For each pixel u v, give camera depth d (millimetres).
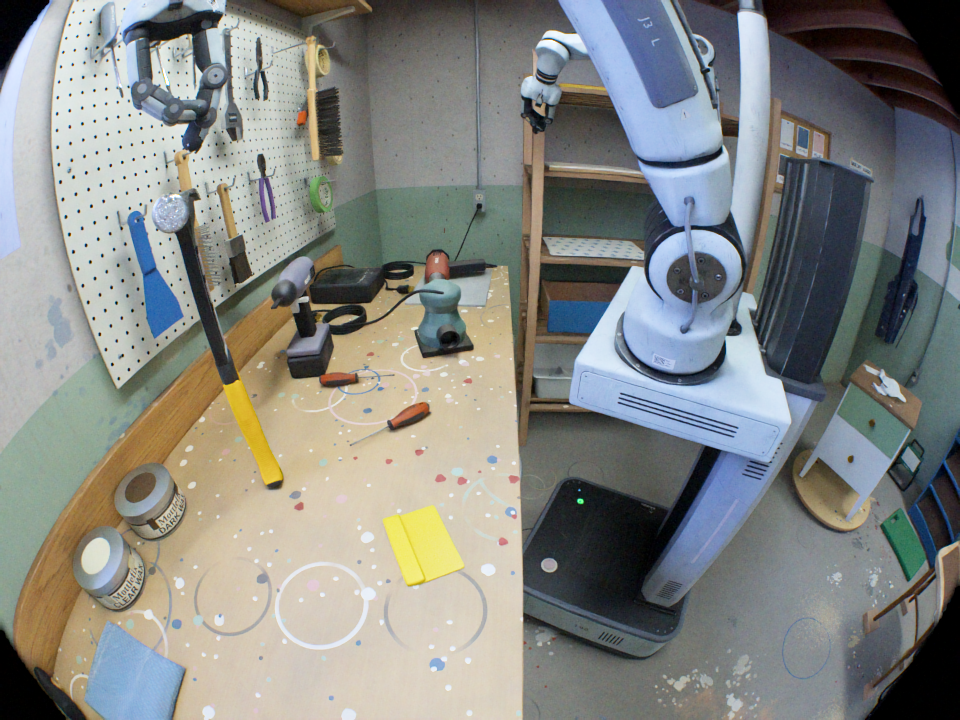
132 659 206
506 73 1381
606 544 1026
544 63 775
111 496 368
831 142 1243
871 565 818
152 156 425
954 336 807
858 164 1247
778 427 379
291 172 896
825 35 889
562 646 958
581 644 955
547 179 1618
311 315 724
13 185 175
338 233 1305
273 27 647
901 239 1259
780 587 949
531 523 1401
